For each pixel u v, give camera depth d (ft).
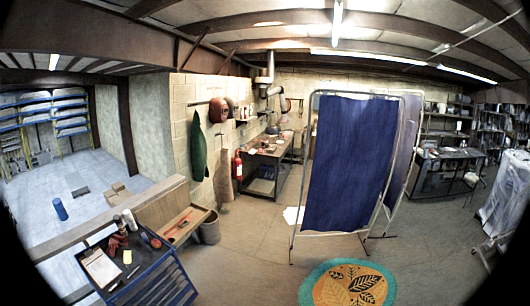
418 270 2.774
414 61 7.553
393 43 7.670
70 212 10.288
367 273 3.743
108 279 1.075
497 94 4.676
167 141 5.306
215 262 4.817
